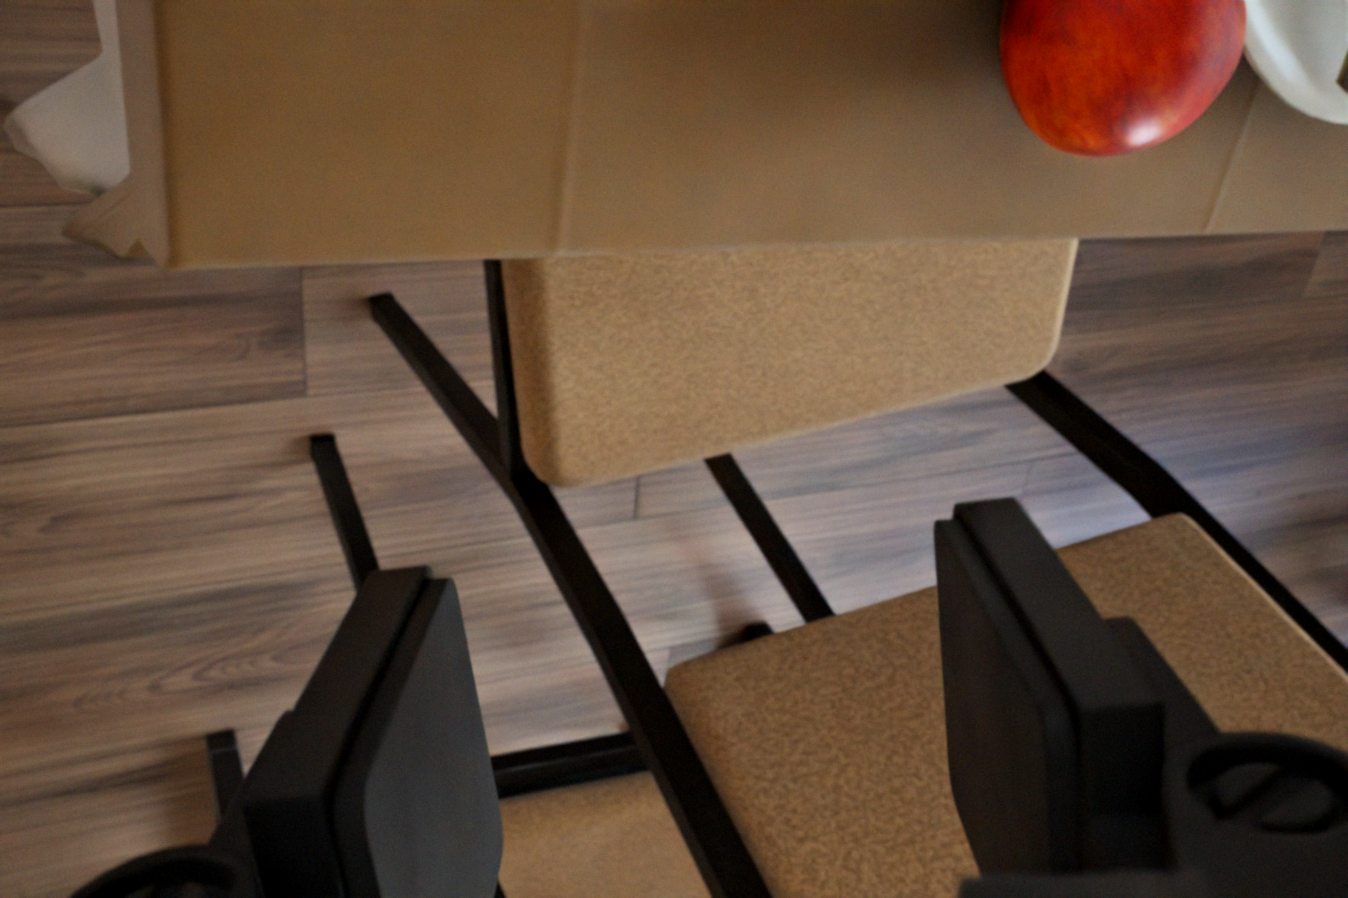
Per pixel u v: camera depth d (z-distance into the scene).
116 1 0.351
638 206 0.375
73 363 1.090
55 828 1.322
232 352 1.142
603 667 0.713
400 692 0.096
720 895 0.607
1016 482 1.658
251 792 0.082
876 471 1.545
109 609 1.221
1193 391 1.711
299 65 0.317
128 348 1.102
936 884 0.598
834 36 0.373
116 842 1.363
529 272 0.707
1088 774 0.081
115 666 1.255
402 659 0.101
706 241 0.390
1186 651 0.714
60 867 1.350
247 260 0.336
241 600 1.275
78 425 1.118
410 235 0.351
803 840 0.611
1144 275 1.562
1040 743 0.083
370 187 0.339
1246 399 1.765
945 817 0.625
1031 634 0.091
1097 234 0.455
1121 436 0.875
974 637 0.102
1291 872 0.067
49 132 0.441
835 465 1.512
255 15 0.307
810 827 0.616
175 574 1.230
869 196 0.406
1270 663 0.711
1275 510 1.930
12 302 1.045
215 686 1.314
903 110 0.395
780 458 1.471
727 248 0.395
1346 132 0.480
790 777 0.636
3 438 1.098
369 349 1.195
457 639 0.117
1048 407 0.914
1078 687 0.082
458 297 1.205
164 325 1.105
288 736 0.089
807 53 0.372
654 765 0.662
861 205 0.407
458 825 0.109
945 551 0.112
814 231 0.404
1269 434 1.827
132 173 0.372
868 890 0.594
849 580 1.623
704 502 1.458
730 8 0.355
